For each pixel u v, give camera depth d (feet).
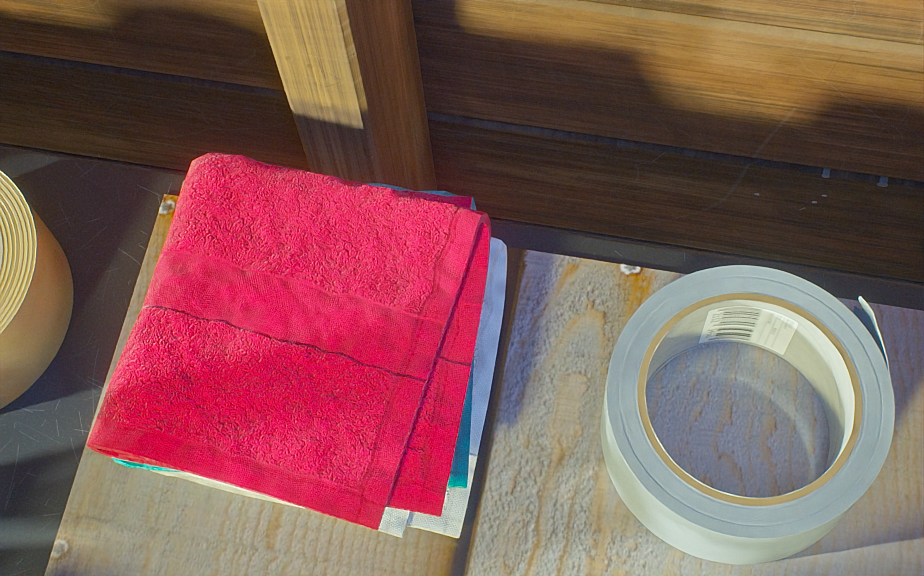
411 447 1.643
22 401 1.853
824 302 1.694
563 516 1.745
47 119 2.808
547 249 1.913
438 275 1.721
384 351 1.682
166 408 1.658
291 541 1.747
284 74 1.877
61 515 1.783
